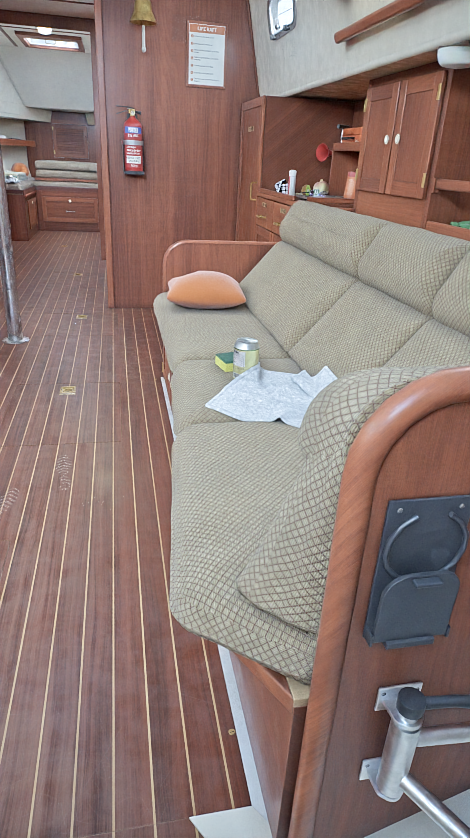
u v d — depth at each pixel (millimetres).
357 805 814
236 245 2455
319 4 2288
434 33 1574
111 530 1565
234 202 3681
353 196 2836
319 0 2279
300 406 1361
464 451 574
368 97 2277
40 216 7157
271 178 3115
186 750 996
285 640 731
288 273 2095
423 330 1276
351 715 722
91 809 899
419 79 1897
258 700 931
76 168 7047
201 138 3482
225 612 768
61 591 1339
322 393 647
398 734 691
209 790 935
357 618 648
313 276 1915
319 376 1476
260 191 3057
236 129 3500
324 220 1979
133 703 1076
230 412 1331
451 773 827
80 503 1677
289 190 2673
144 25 3146
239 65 3356
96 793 921
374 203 2298
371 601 633
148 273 3764
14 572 1390
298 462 1110
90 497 1709
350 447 558
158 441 2067
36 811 892
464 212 1937
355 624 651
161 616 1283
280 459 1119
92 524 1586
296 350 1672
